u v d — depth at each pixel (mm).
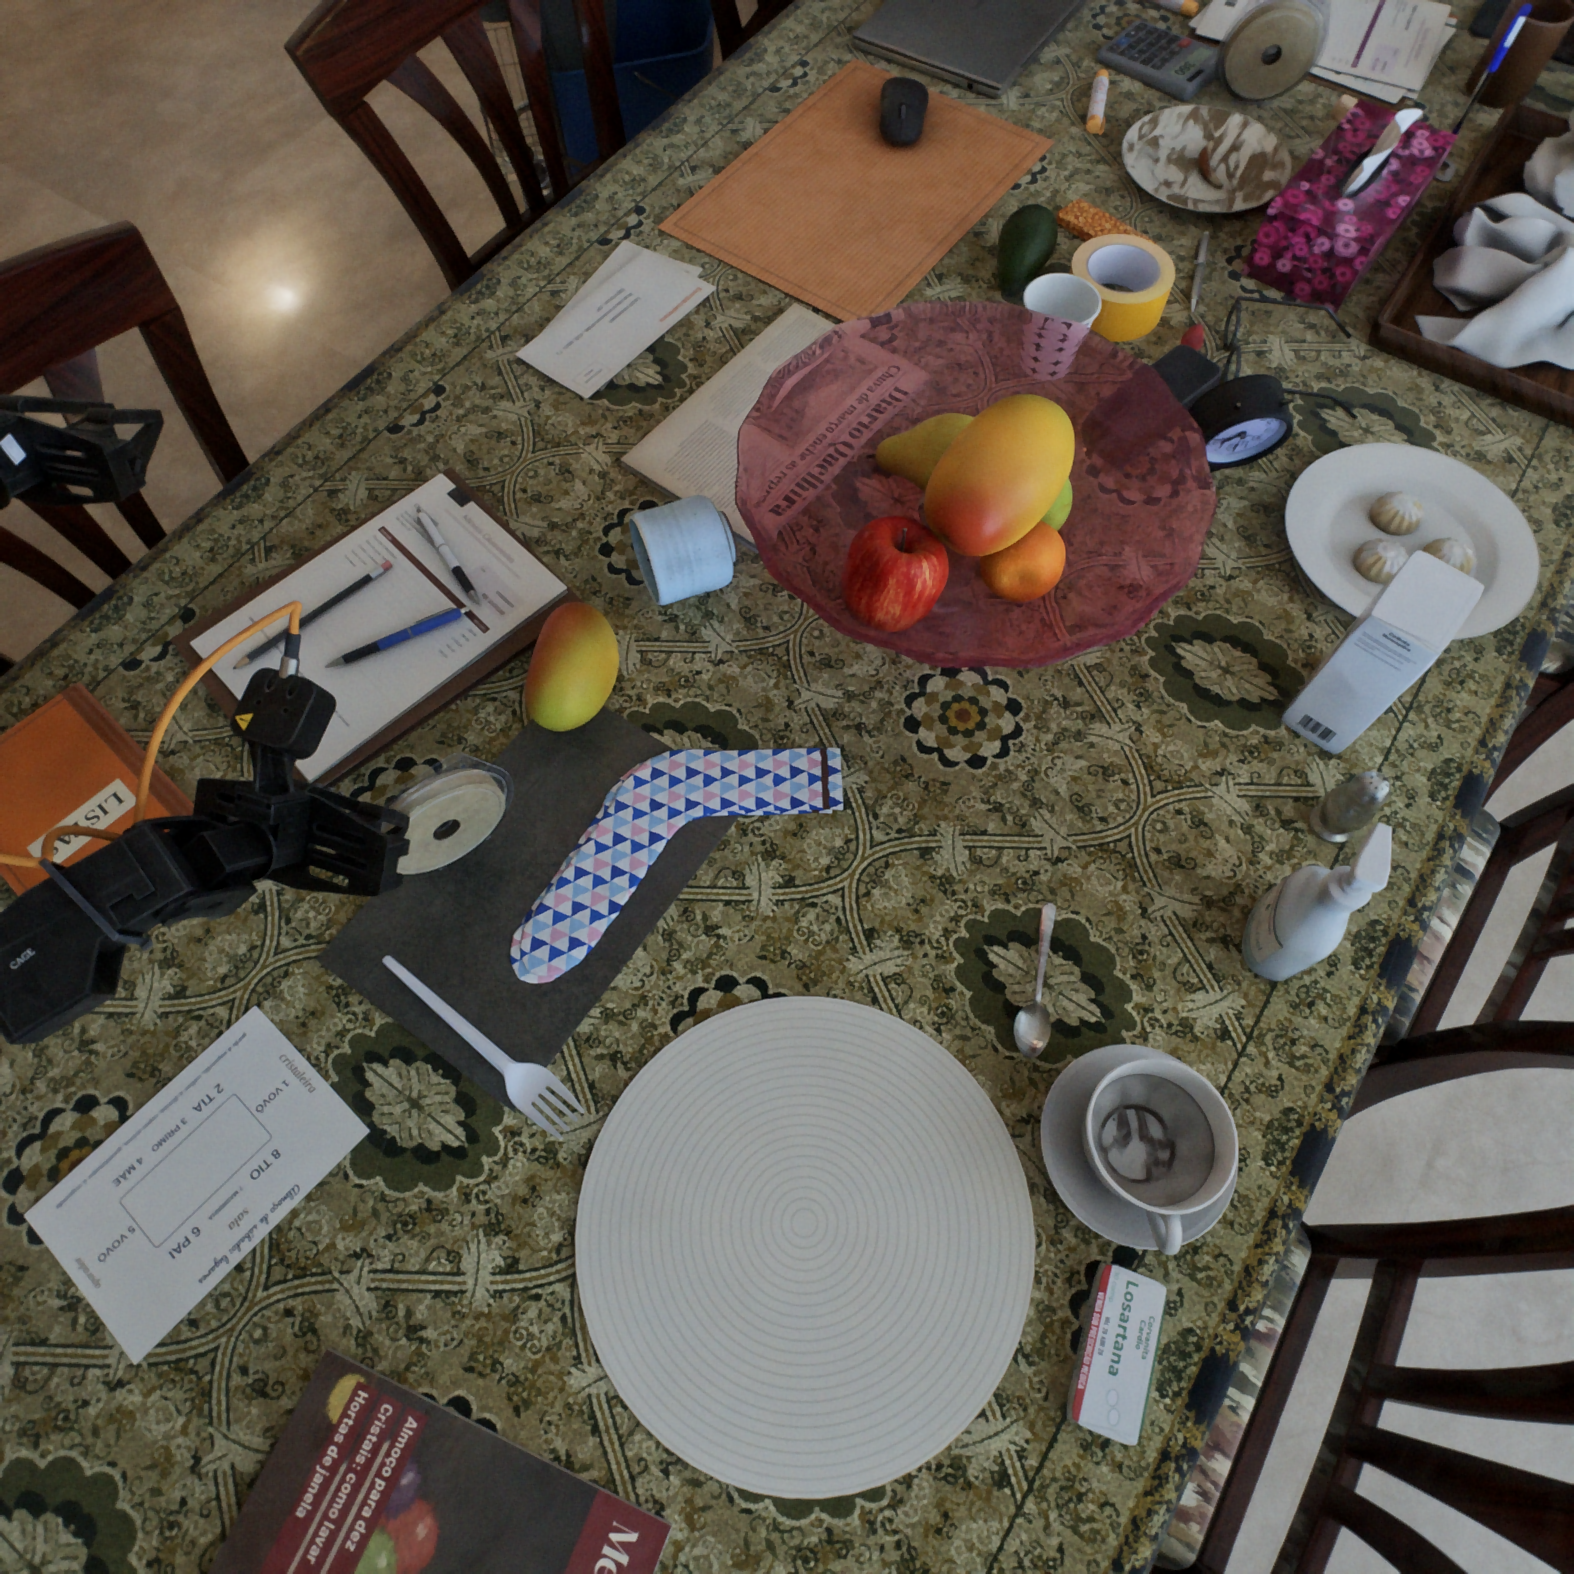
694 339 1166
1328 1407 1360
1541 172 1215
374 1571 671
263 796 638
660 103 2073
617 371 1139
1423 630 786
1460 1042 1019
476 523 1033
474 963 851
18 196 2470
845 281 1199
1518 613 965
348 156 2521
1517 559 996
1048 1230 761
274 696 637
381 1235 765
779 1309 737
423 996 831
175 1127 798
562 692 874
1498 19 1402
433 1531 680
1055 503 774
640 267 1213
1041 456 700
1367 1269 972
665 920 868
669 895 875
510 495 1071
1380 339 1132
